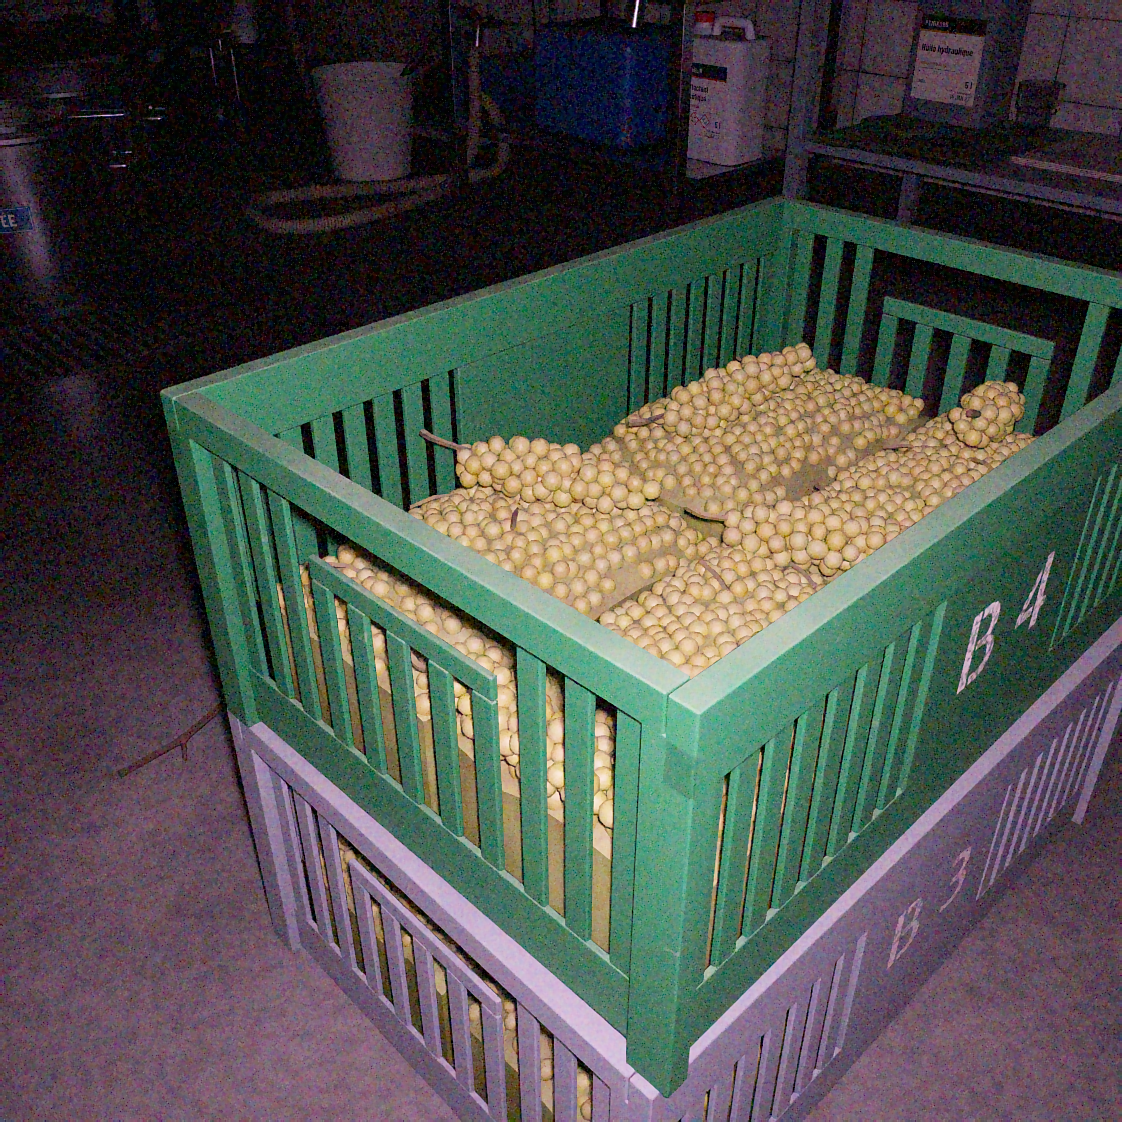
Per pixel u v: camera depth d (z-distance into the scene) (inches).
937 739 25.07
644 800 17.55
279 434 27.43
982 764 28.43
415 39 142.16
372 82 108.58
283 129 136.25
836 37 95.60
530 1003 23.16
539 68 101.45
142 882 37.30
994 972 34.27
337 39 153.95
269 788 31.26
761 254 38.75
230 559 27.04
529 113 127.59
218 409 24.28
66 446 64.39
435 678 21.65
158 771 41.76
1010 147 80.25
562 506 28.53
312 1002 33.43
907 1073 31.46
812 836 21.92
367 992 31.82
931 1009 33.19
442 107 118.94
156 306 83.90
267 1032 32.59
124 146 92.57
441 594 19.62
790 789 20.35
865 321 81.11
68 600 51.21
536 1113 26.06
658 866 17.99
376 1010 31.84
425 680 24.50
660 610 25.76
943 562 20.30
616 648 17.03
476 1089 30.15
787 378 33.33
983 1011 33.13
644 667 16.64
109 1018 32.98
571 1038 22.35
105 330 79.88
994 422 30.53
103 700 45.23
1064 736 33.76
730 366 33.09
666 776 16.89
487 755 21.34
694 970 19.31
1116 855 38.23
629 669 16.61
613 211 105.53
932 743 24.92
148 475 61.40
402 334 28.76
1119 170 73.62
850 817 23.01
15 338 78.55
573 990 22.55
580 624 17.56
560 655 17.68
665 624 25.35
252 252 95.07
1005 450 31.94
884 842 25.34
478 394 31.66
